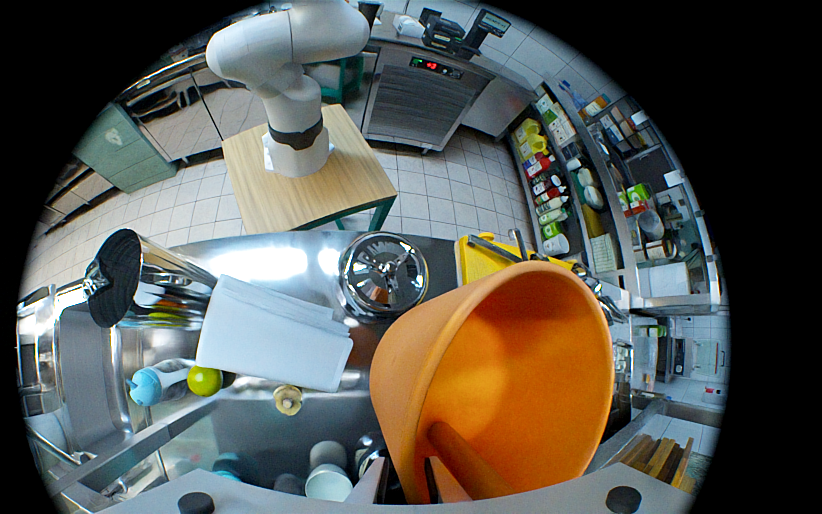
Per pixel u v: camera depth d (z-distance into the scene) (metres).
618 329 0.628
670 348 0.999
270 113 0.260
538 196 1.190
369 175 0.483
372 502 0.057
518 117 1.093
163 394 0.295
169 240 1.043
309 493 0.374
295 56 0.145
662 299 0.501
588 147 0.622
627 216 0.595
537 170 1.114
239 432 0.397
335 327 0.393
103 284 0.167
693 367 0.813
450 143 1.363
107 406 0.473
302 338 0.334
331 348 0.365
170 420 0.365
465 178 1.391
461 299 0.068
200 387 0.321
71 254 0.767
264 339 0.306
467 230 1.400
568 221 1.328
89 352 0.405
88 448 0.308
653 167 0.675
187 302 0.270
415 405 0.063
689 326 0.894
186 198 1.042
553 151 1.297
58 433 0.229
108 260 0.163
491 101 0.873
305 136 0.333
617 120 0.453
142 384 0.253
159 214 1.004
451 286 0.464
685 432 0.369
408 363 0.078
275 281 0.401
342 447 0.436
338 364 0.379
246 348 0.294
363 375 0.438
